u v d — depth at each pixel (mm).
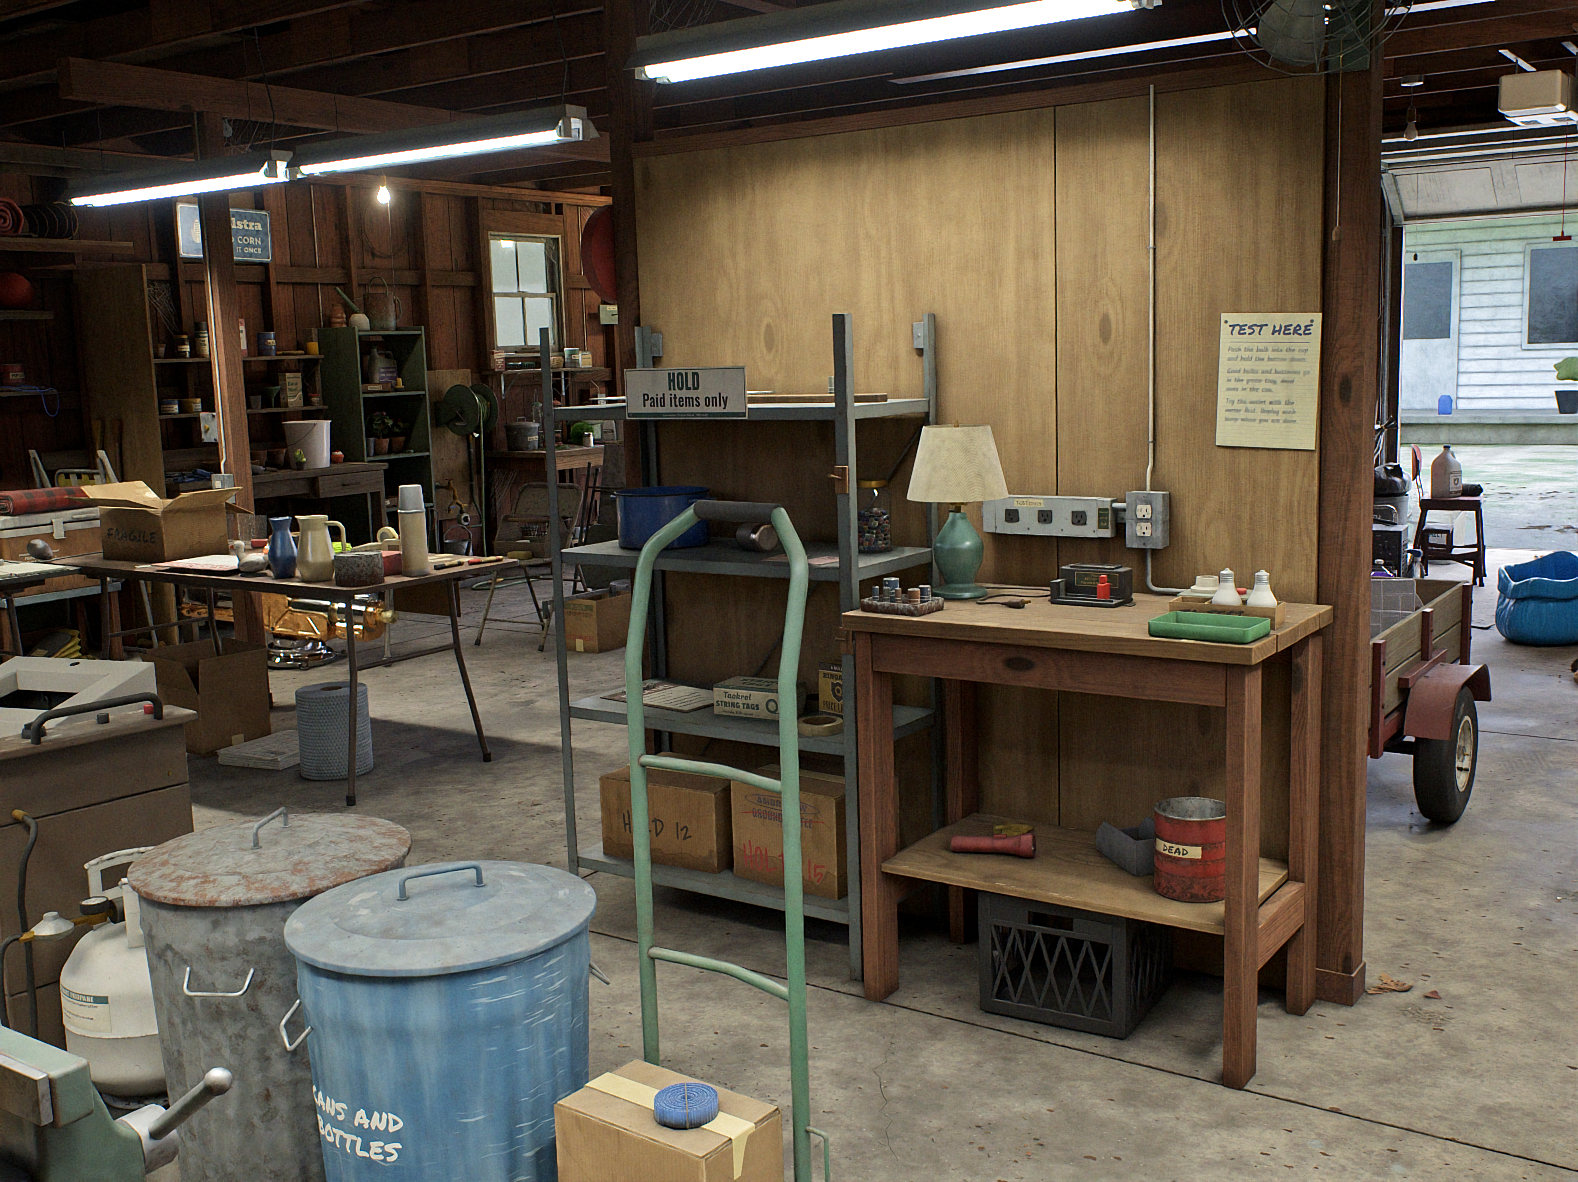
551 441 3935
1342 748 3344
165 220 8730
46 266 7851
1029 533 3630
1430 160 9655
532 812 5058
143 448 8081
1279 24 3007
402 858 2726
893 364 3817
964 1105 3022
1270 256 3269
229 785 5502
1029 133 3534
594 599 8012
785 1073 3180
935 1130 2930
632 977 3694
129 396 8086
